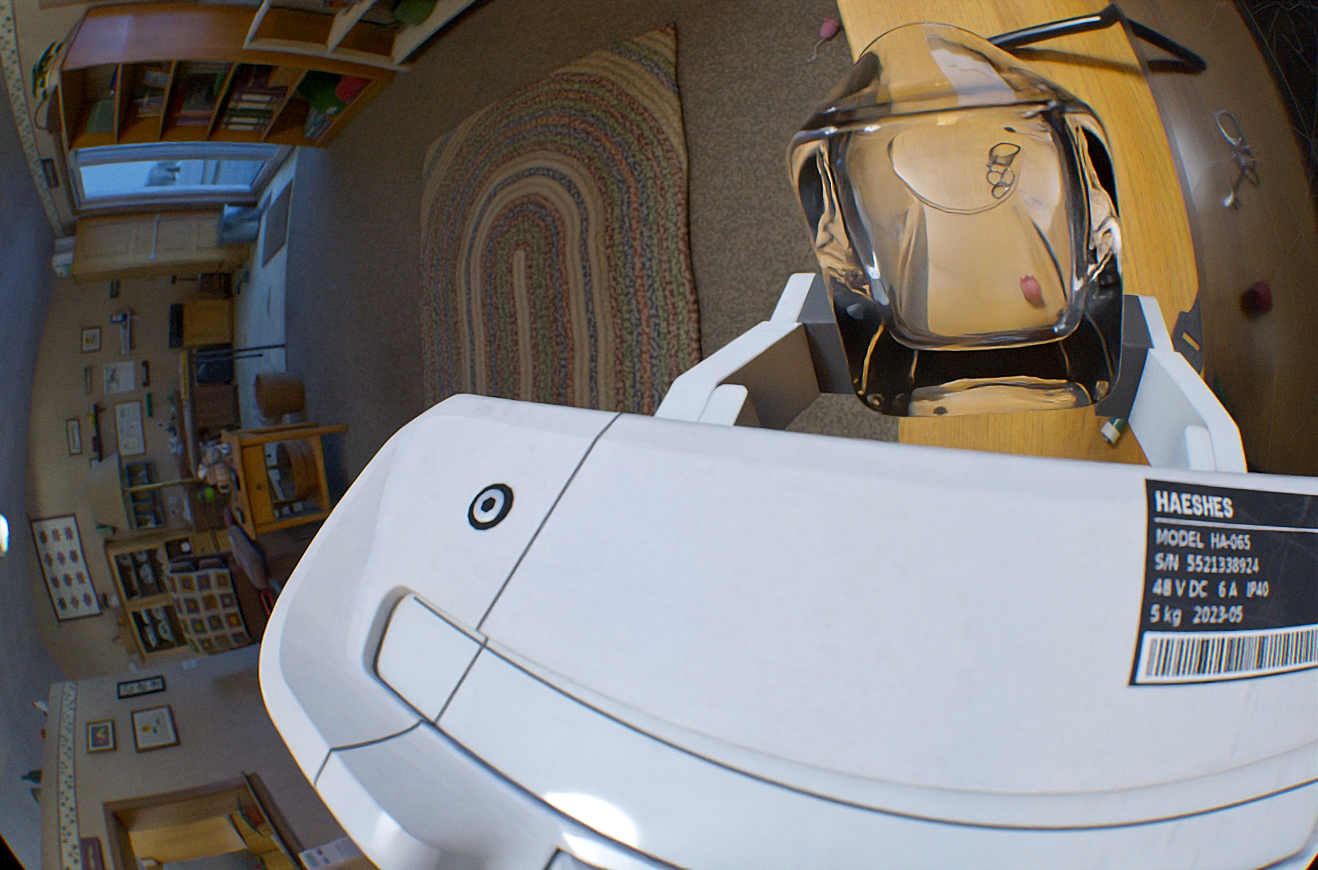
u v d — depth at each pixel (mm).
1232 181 100
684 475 68
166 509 3381
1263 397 100
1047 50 247
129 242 2312
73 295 2284
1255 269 97
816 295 99
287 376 2423
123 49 625
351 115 2007
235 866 2197
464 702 58
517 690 57
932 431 345
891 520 54
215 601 1778
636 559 62
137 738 911
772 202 976
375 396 1911
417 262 1664
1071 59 236
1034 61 256
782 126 943
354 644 66
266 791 1116
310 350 2371
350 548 78
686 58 1038
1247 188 87
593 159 1193
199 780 949
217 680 1756
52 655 1413
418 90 1664
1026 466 51
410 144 1688
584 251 1224
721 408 85
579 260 1236
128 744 830
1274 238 74
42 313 1816
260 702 1724
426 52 1642
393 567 75
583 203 1220
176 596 1595
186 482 1840
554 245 1280
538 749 51
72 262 1764
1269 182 66
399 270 1740
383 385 1861
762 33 932
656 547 63
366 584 74
